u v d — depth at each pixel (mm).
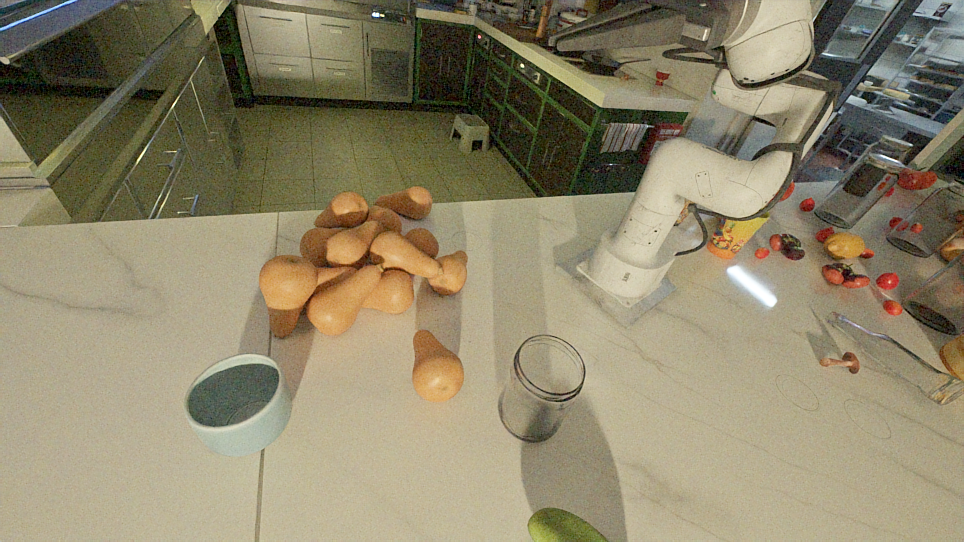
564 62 2418
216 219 681
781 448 518
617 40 348
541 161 2655
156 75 1169
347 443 427
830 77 2393
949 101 4055
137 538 336
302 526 362
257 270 604
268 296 460
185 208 1349
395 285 544
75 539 328
